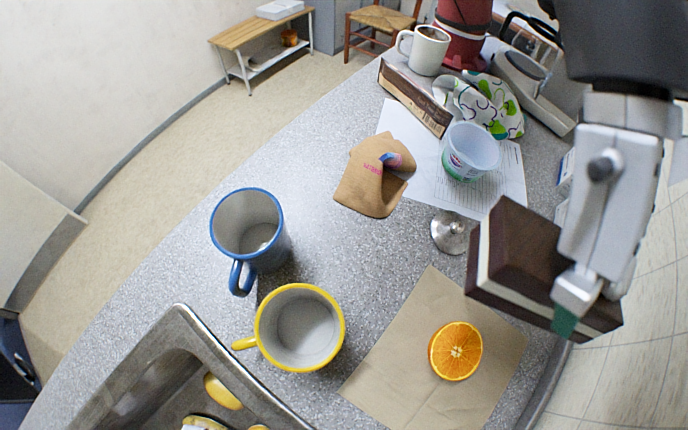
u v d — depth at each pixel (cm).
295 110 169.2
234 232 31.3
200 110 176.7
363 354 27.3
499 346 25.7
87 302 115.8
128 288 31.7
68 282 121.1
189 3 119.6
